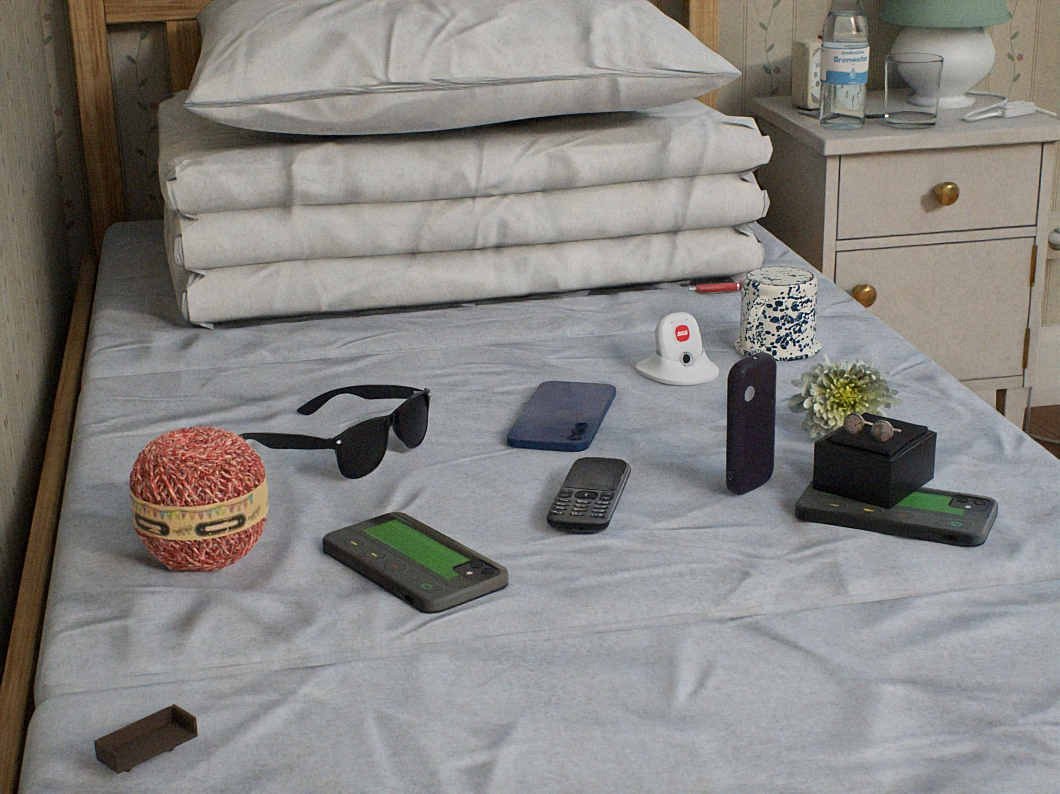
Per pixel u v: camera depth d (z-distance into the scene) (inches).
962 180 92.16
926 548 52.52
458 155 74.67
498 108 72.35
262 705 44.62
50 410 79.39
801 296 68.38
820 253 92.46
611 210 76.29
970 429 61.65
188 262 72.85
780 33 100.29
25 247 75.07
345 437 57.58
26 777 42.11
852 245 92.22
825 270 92.42
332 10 73.70
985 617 48.26
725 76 72.44
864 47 89.80
